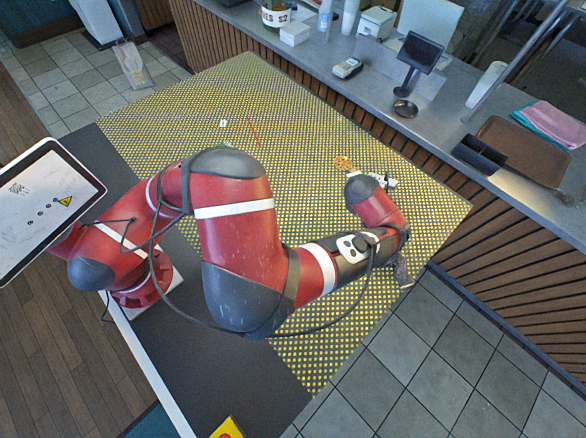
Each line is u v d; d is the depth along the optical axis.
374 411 1.419
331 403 1.431
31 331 1.547
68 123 2.406
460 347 1.592
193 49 2.387
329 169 1.120
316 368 0.755
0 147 2.238
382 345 1.584
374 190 0.580
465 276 1.580
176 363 0.749
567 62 2.127
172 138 1.176
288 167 1.118
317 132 1.228
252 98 1.331
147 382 1.446
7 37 3.088
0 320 1.569
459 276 1.645
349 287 0.874
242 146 1.167
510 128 1.248
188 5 1.995
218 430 0.636
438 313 1.688
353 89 1.359
